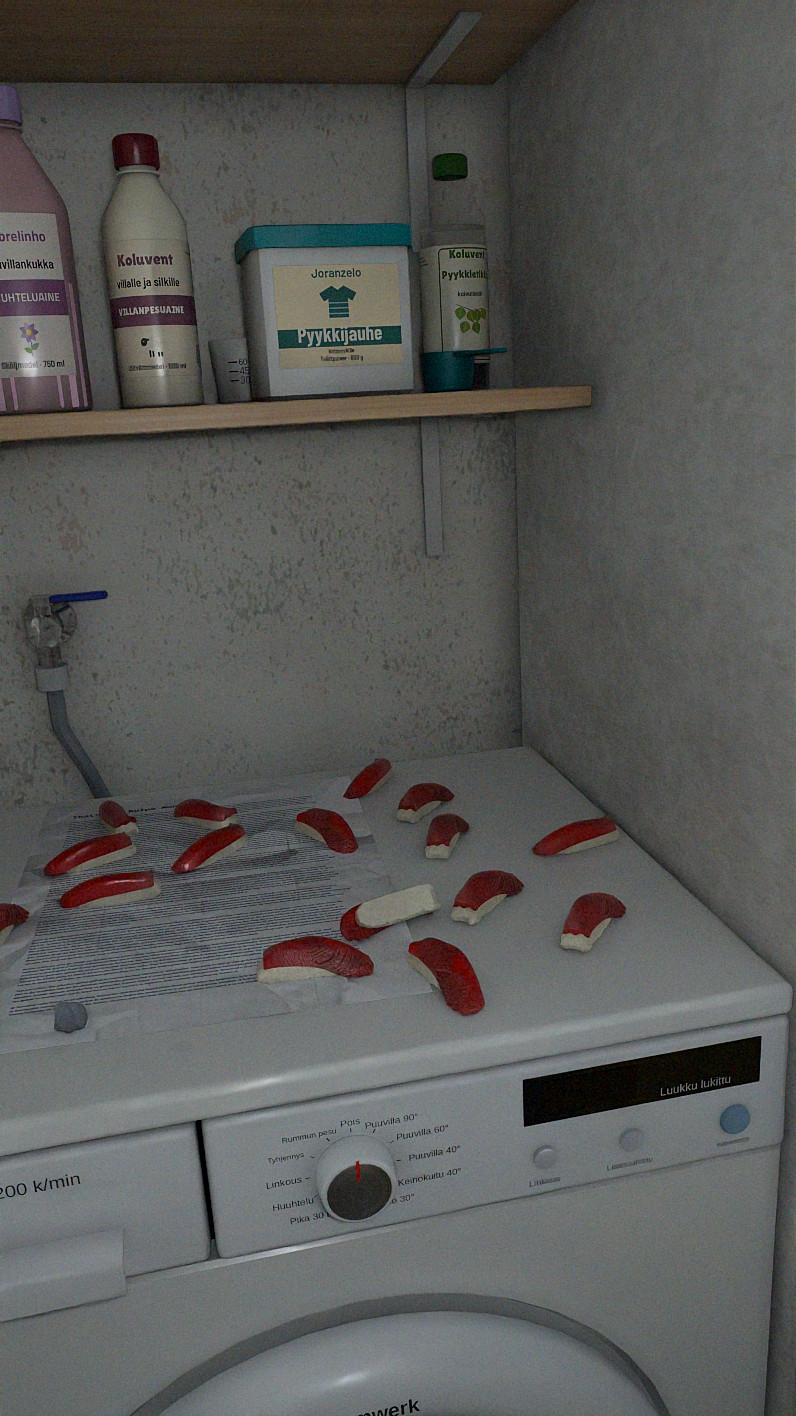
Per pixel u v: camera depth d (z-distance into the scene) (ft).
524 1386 2.162
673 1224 2.323
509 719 3.962
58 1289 1.918
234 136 3.247
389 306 2.775
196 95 3.196
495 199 3.460
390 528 3.673
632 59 2.499
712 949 2.351
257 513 3.562
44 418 2.587
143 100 3.169
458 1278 2.234
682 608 2.557
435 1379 2.109
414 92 3.305
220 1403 2.079
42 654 3.352
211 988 2.301
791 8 1.888
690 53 2.241
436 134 3.369
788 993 2.198
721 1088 2.232
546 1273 2.282
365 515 3.643
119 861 2.973
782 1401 2.501
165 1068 2.033
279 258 2.674
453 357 3.068
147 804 3.389
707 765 2.519
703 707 2.507
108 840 2.950
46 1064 2.065
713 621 2.414
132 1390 2.131
